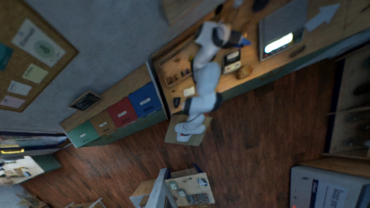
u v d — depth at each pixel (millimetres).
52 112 1266
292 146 1676
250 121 1654
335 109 1351
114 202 3546
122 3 564
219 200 2496
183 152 2151
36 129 1523
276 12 701
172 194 1844
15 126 1291
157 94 1080
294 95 1411
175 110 1146
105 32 665
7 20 489
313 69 1273
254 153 1852
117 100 1199
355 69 1143
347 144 1436
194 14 735
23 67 697
